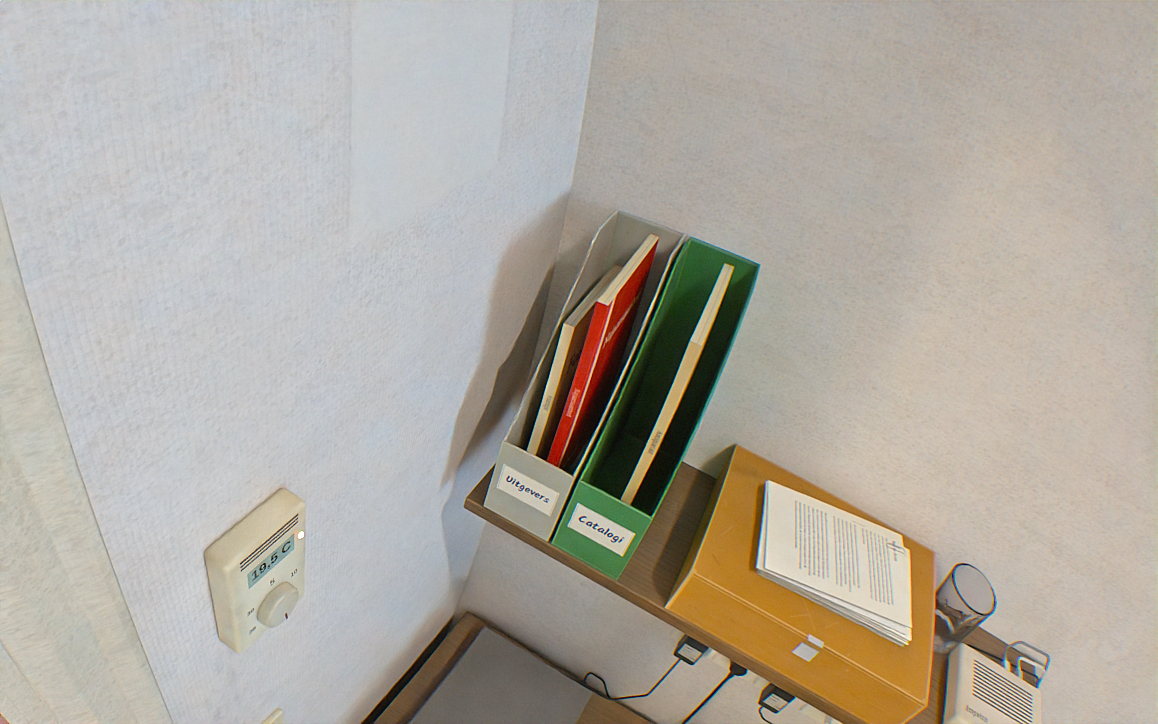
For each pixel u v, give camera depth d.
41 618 0.323
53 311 0.271
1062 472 0.356
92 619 0.362
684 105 0.567
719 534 0.598
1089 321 0.293
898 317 0.482
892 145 0.414
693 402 0.723
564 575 1.050
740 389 0.673
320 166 0.359
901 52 0.362
